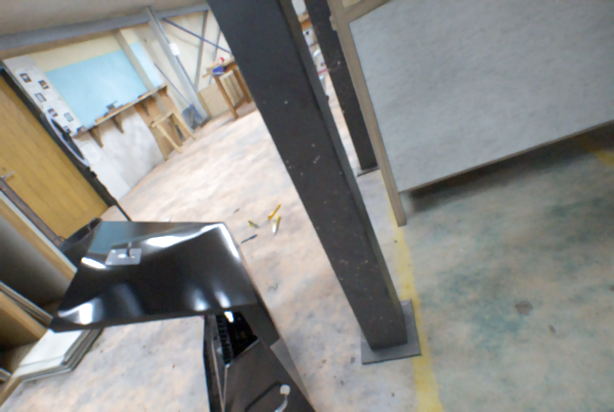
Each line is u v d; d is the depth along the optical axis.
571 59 1.027
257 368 0.810
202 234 1.056
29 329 2.061
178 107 6.400
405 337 0.979
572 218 1.081
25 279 2.479
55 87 4.246
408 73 1.105
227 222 2.353
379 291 0.882
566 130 1.143
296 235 1.787
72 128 4.305
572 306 0.872
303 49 0.629
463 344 0.925
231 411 0.814
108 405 1.410
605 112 1.097
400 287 1.184
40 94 4.020
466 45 1.040
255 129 4.304
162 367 1.442
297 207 2.038
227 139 4.628
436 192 1.519
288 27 0.566
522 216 1.182
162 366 1.447
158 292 0.717
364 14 1.027
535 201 1.208
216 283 0.794
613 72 1.032
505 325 0.913
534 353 0.827
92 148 4.511
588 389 0.725
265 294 1.510
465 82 1.099
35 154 3.906
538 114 1.126
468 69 1.077
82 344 1.829
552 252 1.019
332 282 1.368
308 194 0.742
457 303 1.032
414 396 0.878
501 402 0.779
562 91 1.078
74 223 4.133
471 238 1.211
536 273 0.990
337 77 1.722
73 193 4.224
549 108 1.111
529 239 1.094
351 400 0.947
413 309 1.088
